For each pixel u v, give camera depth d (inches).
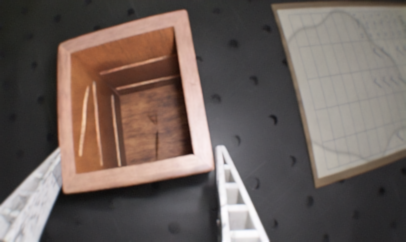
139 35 5.50
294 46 11.77
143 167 4.85
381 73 11.64
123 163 8.26
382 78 11.58
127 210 10.24
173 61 7.23
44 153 10.64
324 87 11.37
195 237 10.06
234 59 11.71
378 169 10.72
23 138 10.75
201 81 11.46
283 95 11.40
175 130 8.80
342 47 11.86
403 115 11.17
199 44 11.84
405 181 10.58
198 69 11.58
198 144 4.89
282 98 11.37
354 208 10.33
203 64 11.63
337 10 12.35
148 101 9.04
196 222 10.20
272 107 11.27
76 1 12.34
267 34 12.04
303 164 10.76
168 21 5.45
